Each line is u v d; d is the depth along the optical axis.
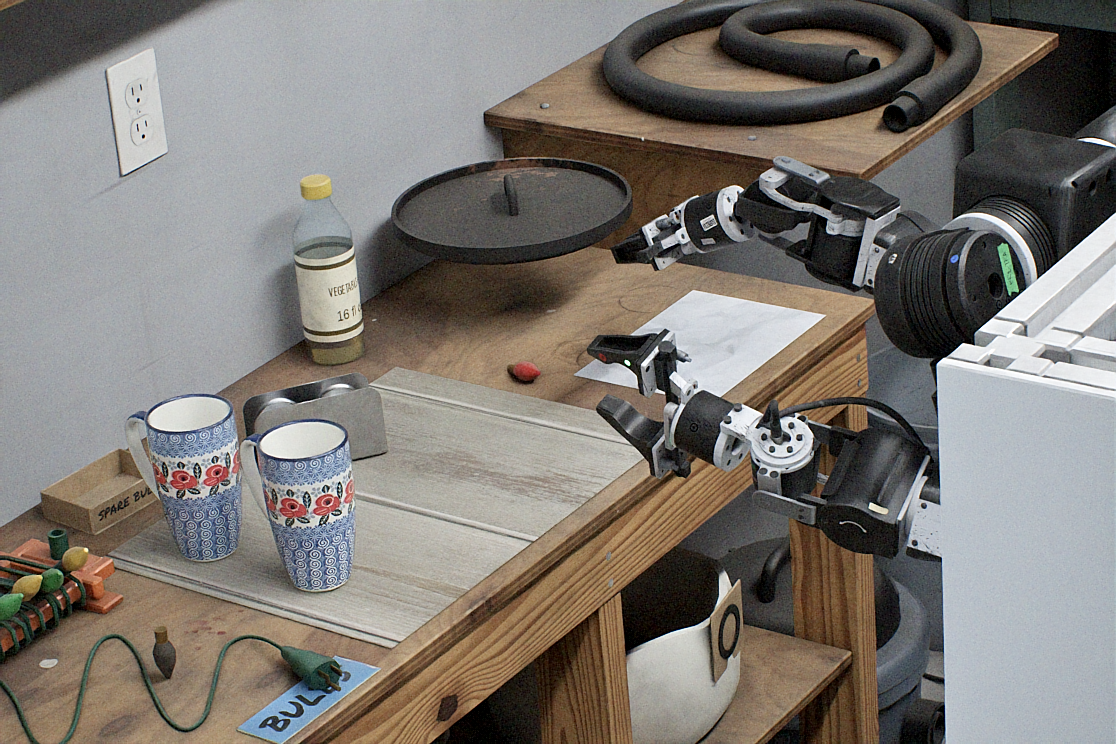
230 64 3.039
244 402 3.088
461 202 3.230
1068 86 4.770
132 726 2.510
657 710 3.125
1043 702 1.126
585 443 2.930
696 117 3.317
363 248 3.285
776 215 2.868
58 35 2.819
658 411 2.984
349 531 2.677
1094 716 1.114
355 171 3.248
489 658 2.702
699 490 2.965
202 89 3.010
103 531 2.847
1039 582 1.104
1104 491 1.070
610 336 2.578
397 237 3.178
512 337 3.180
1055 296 1.138
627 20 3.644
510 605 2.715
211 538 2.748
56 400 2.912
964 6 4.405
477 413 3.013
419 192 3.276
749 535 4.139
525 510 2.811
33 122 2.813
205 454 2.705
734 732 3.210
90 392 2.952
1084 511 1.079
